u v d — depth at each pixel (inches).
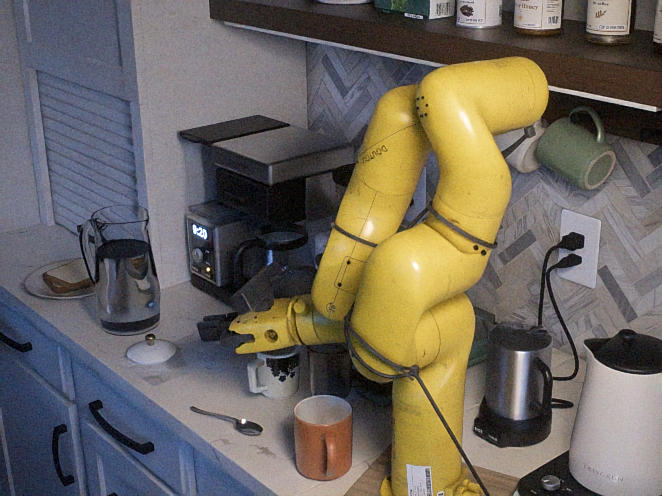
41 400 84.74
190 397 65.25
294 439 60.38
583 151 59.95
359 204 50.20
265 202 69.98
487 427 59.15
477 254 45.69
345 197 50.94
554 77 52.91
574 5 62.46
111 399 72.47
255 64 81.16
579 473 53.83
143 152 76.76
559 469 55.45
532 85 44.76
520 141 46.13
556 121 61.73
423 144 47.67
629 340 51.96
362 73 79.30
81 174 88.96
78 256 88.55
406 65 75.18
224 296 77.82
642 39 56.02
